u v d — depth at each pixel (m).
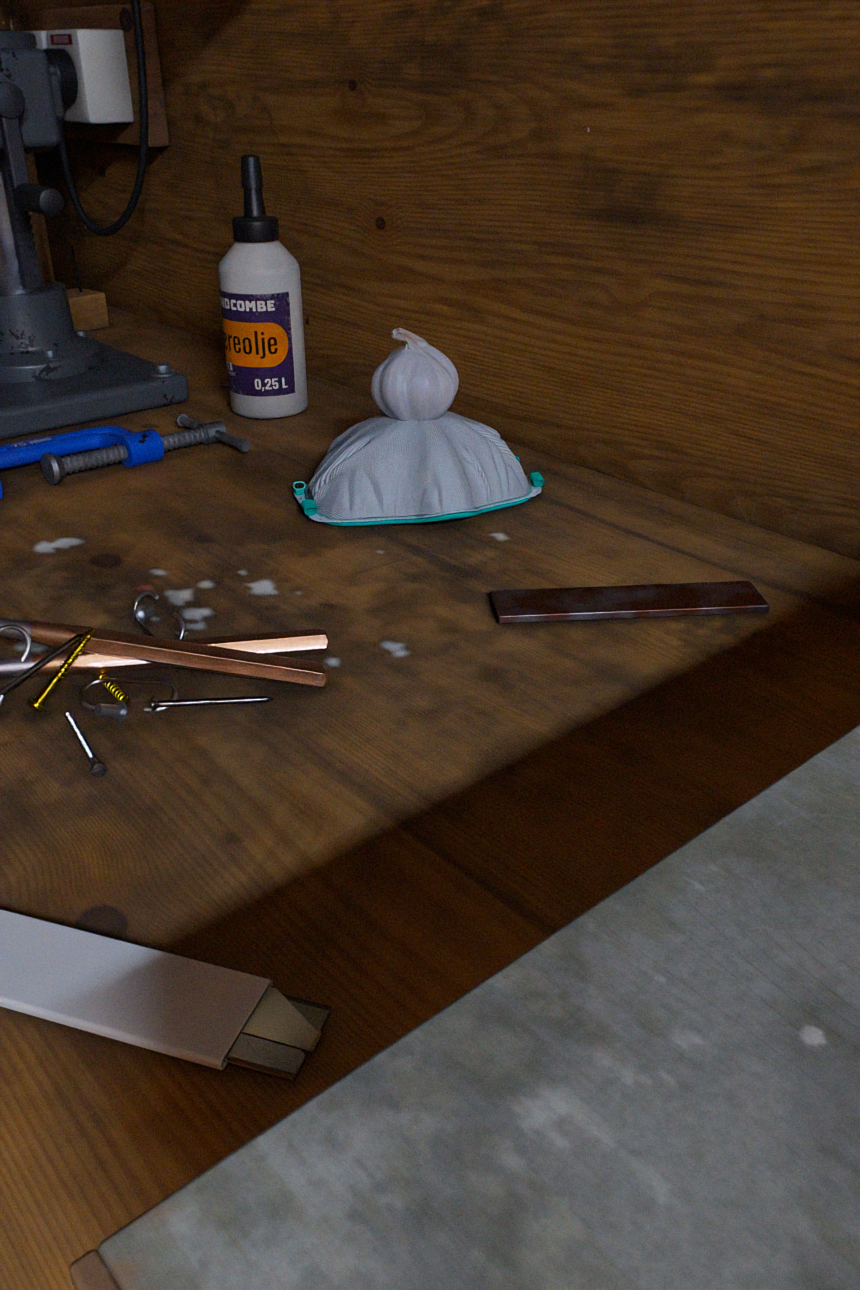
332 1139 0.160
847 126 0.497
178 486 0.660
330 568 0.554
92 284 1.168
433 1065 0.172
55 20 0.997
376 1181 0.154
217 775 0.393
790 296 0.546
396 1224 0.148
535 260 0.669
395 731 0.419
